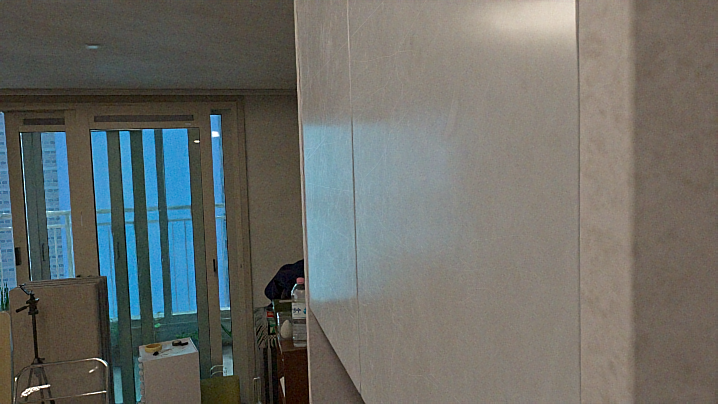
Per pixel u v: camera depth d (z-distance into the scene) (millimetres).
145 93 3533
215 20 1914
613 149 132
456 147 227
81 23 1897
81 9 1732
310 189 639
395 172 312
